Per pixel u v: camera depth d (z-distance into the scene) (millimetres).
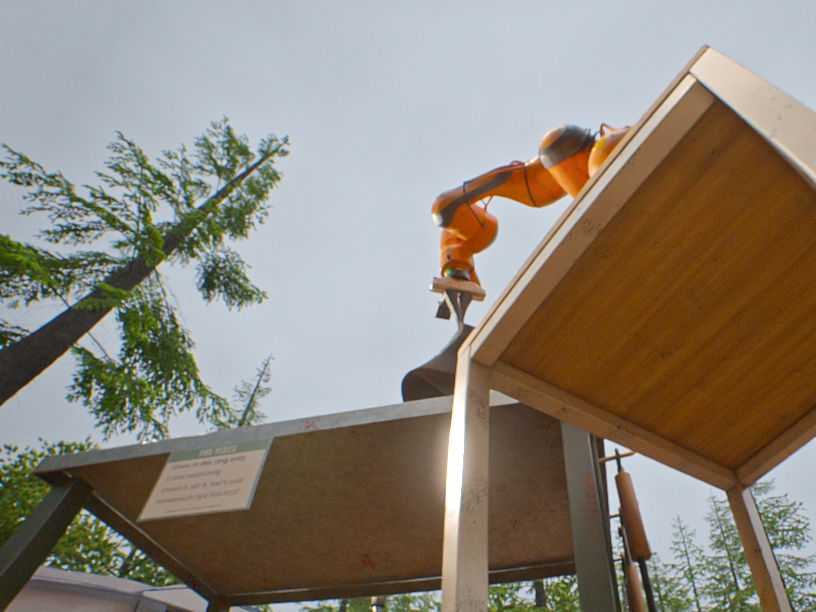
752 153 432
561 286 509
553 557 1093
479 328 536
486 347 519
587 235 448
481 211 1298
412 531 972
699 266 511
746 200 464
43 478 716
